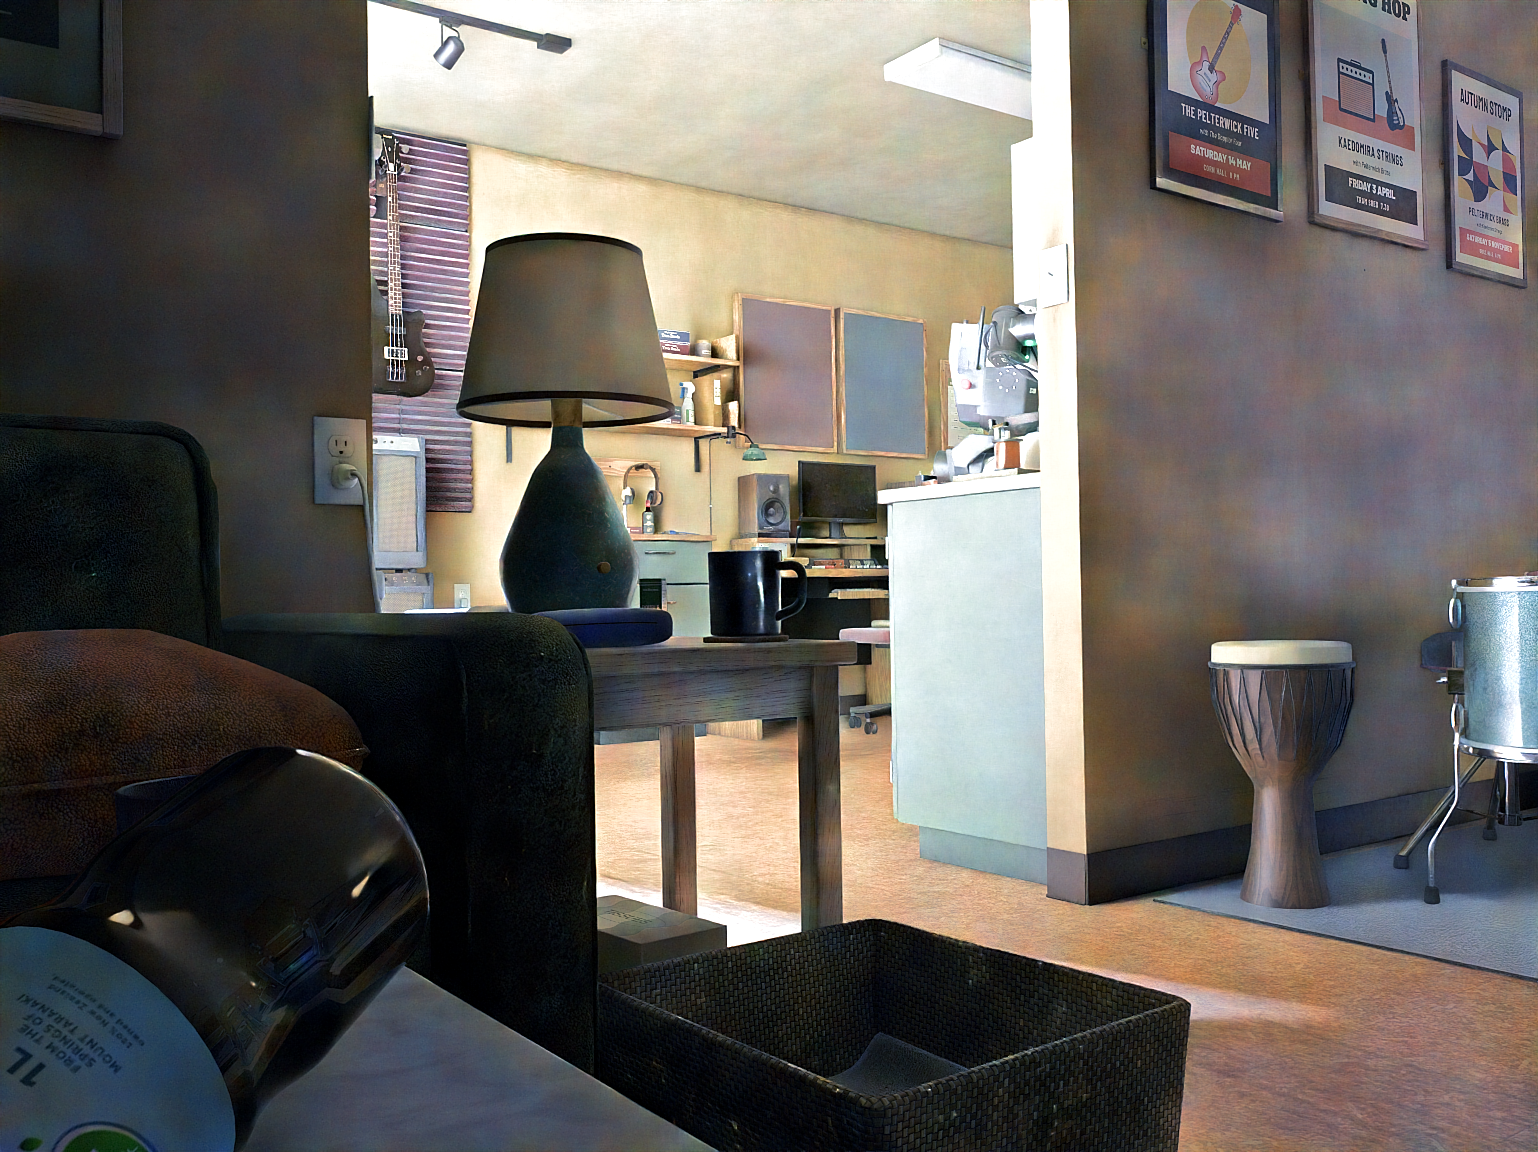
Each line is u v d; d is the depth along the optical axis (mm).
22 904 859
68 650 941
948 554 3004
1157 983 2080
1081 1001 1187
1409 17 3347
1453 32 3505
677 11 4572
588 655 1286
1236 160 2916
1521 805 3625
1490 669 2348
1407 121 3331
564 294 1461
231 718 954
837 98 5396
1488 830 3171
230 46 1710
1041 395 2700
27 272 1571
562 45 4758
